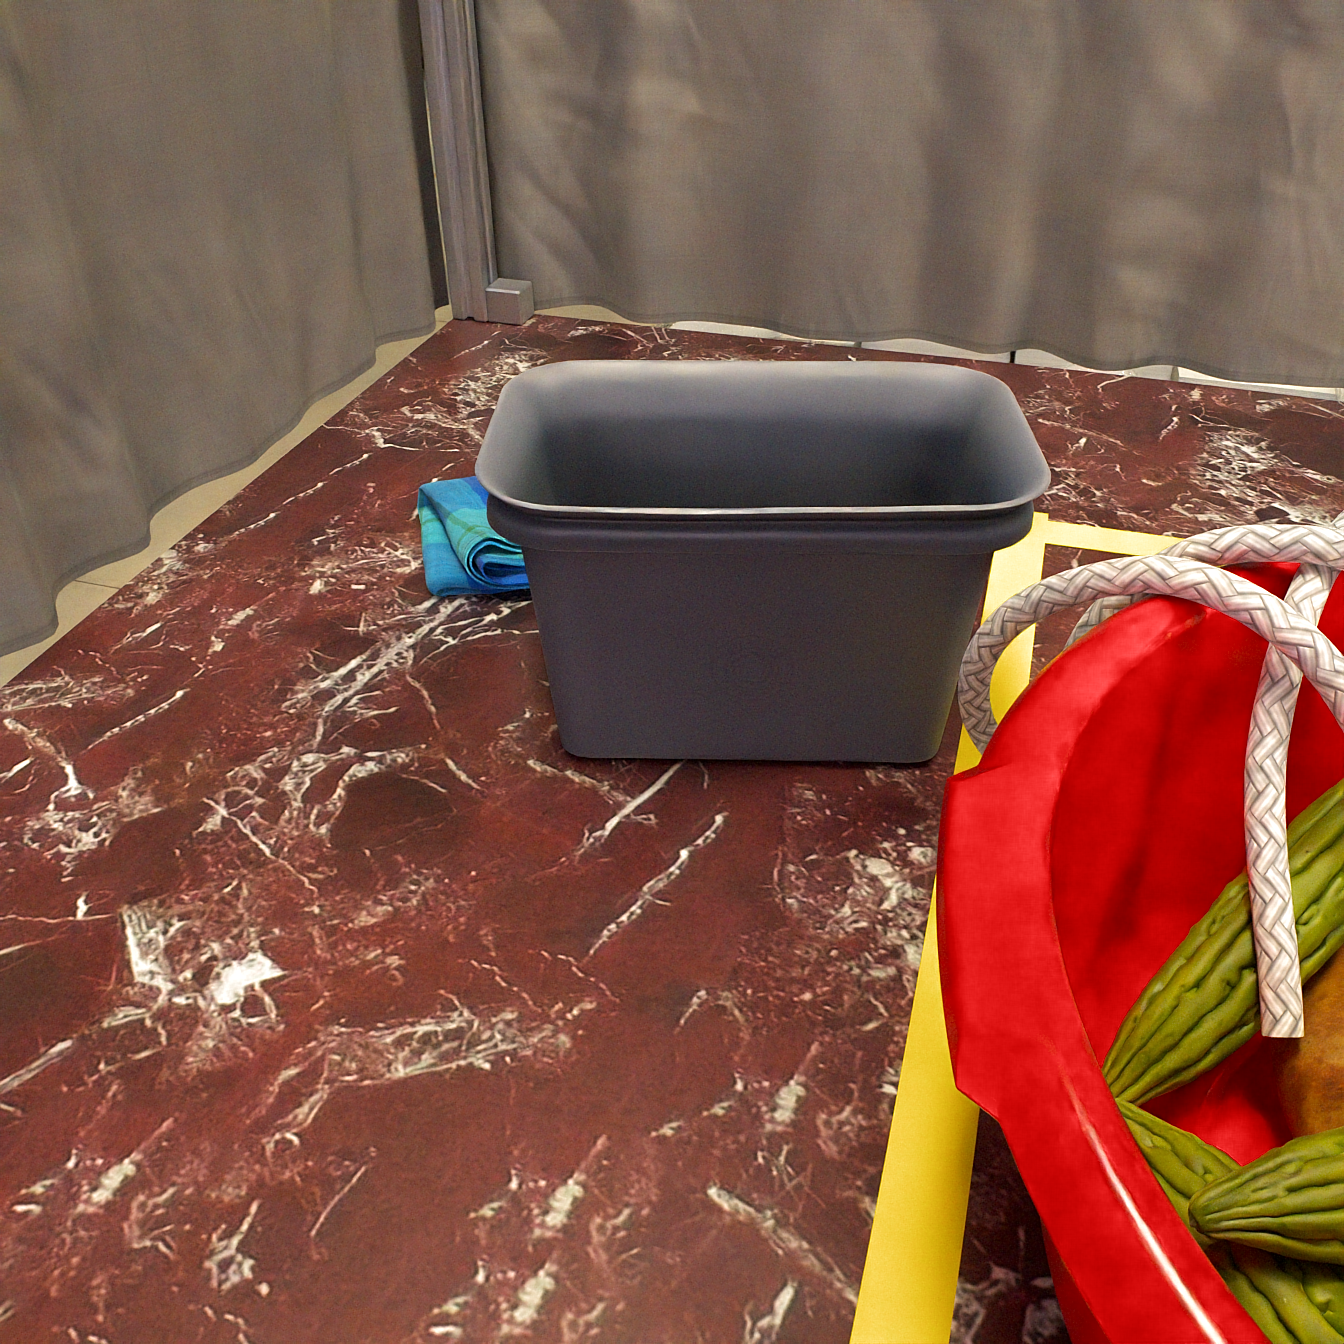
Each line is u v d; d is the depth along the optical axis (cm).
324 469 75.3
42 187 56.1
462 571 63.1
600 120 88.8
